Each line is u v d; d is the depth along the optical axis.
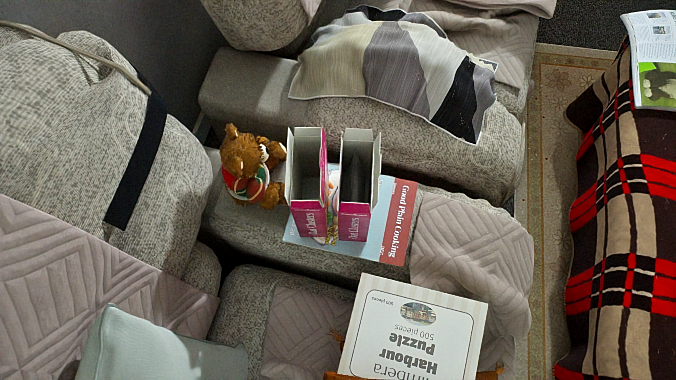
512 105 1.293
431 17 1.292
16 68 0.645
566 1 1.957
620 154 1.244
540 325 1.507
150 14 1.252
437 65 1.052
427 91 1.083
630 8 1.940
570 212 1.442
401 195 1.040
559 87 1.808
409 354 0.914
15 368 0.612
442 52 1.070
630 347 1.045
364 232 0.935
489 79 1.101
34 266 0.623
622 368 1.035
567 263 1.574
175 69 1.449
